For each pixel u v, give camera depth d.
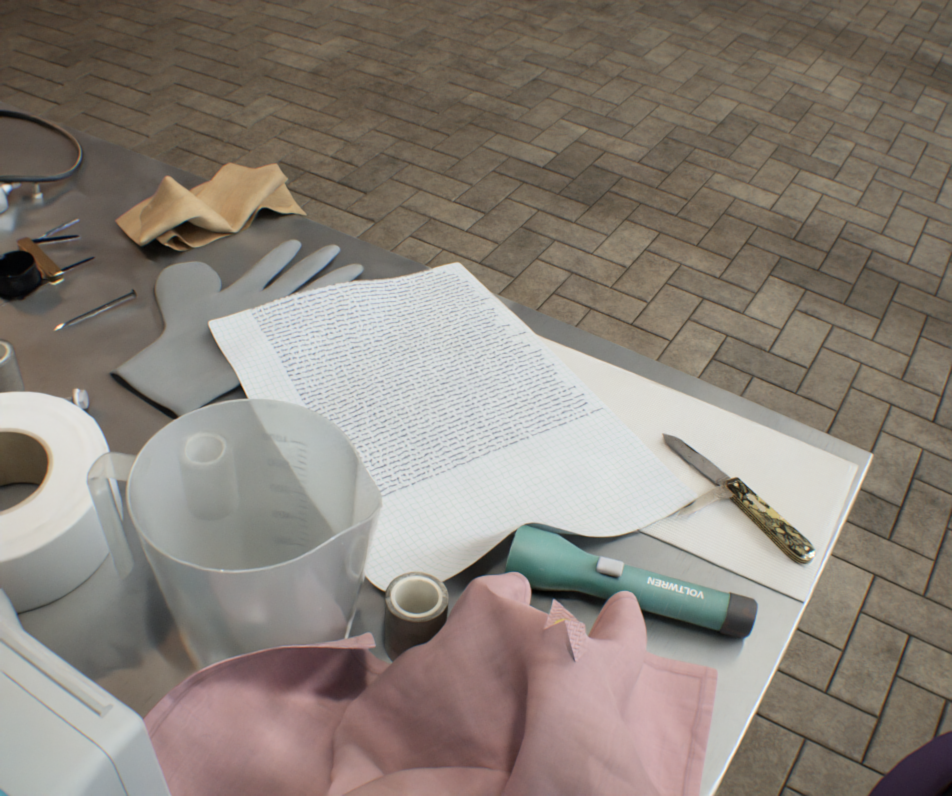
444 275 0.919
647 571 0.657
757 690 0.625
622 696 0.528
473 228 2.608
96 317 0.852
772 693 1.663
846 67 3.584
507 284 2.448
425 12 3.649
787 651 1.726
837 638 1.750
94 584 0.653
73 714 0.348
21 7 3.610
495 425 0.780
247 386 0.789
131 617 0.637
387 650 0.627
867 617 1.786
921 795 0.772
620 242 2.603
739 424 0.798
